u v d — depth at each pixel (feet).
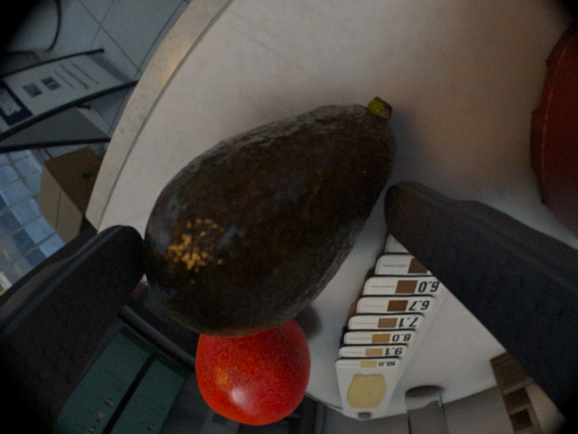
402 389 0.630
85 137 2.568
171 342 0.756
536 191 0.276
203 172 0.179
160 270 0.171
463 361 0.515
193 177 0.178
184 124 0.325
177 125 0.328
